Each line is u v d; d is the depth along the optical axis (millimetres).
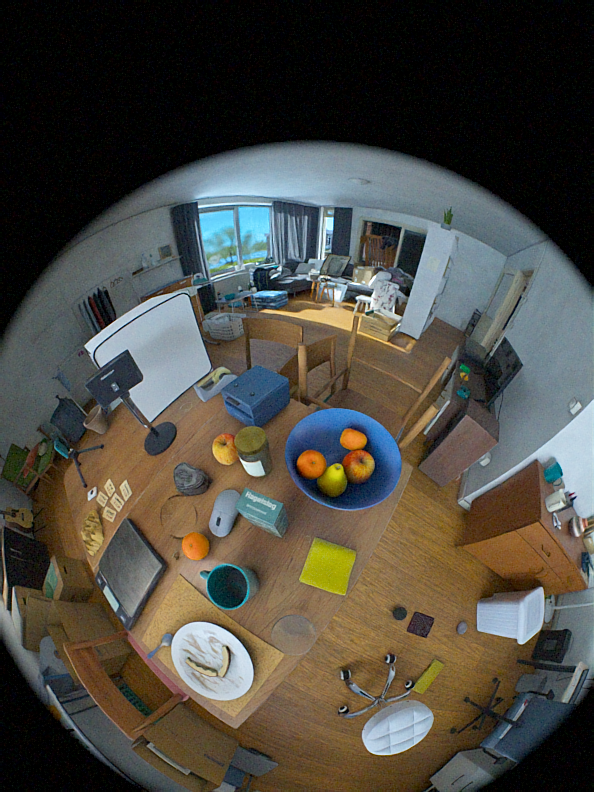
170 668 275
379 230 2309
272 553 415
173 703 345
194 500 454
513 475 803
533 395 683
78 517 398
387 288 1992
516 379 925
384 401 1672
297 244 2559
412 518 1237
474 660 794
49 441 1018
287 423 559
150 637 301
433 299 1654
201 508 447
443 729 532
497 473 923
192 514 440
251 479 484
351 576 401
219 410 577
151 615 328
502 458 918
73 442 1428
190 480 423
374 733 373
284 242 2404
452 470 1155
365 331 2258
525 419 749
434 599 1018
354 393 937
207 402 592
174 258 1268
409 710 418
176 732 368
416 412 1647
